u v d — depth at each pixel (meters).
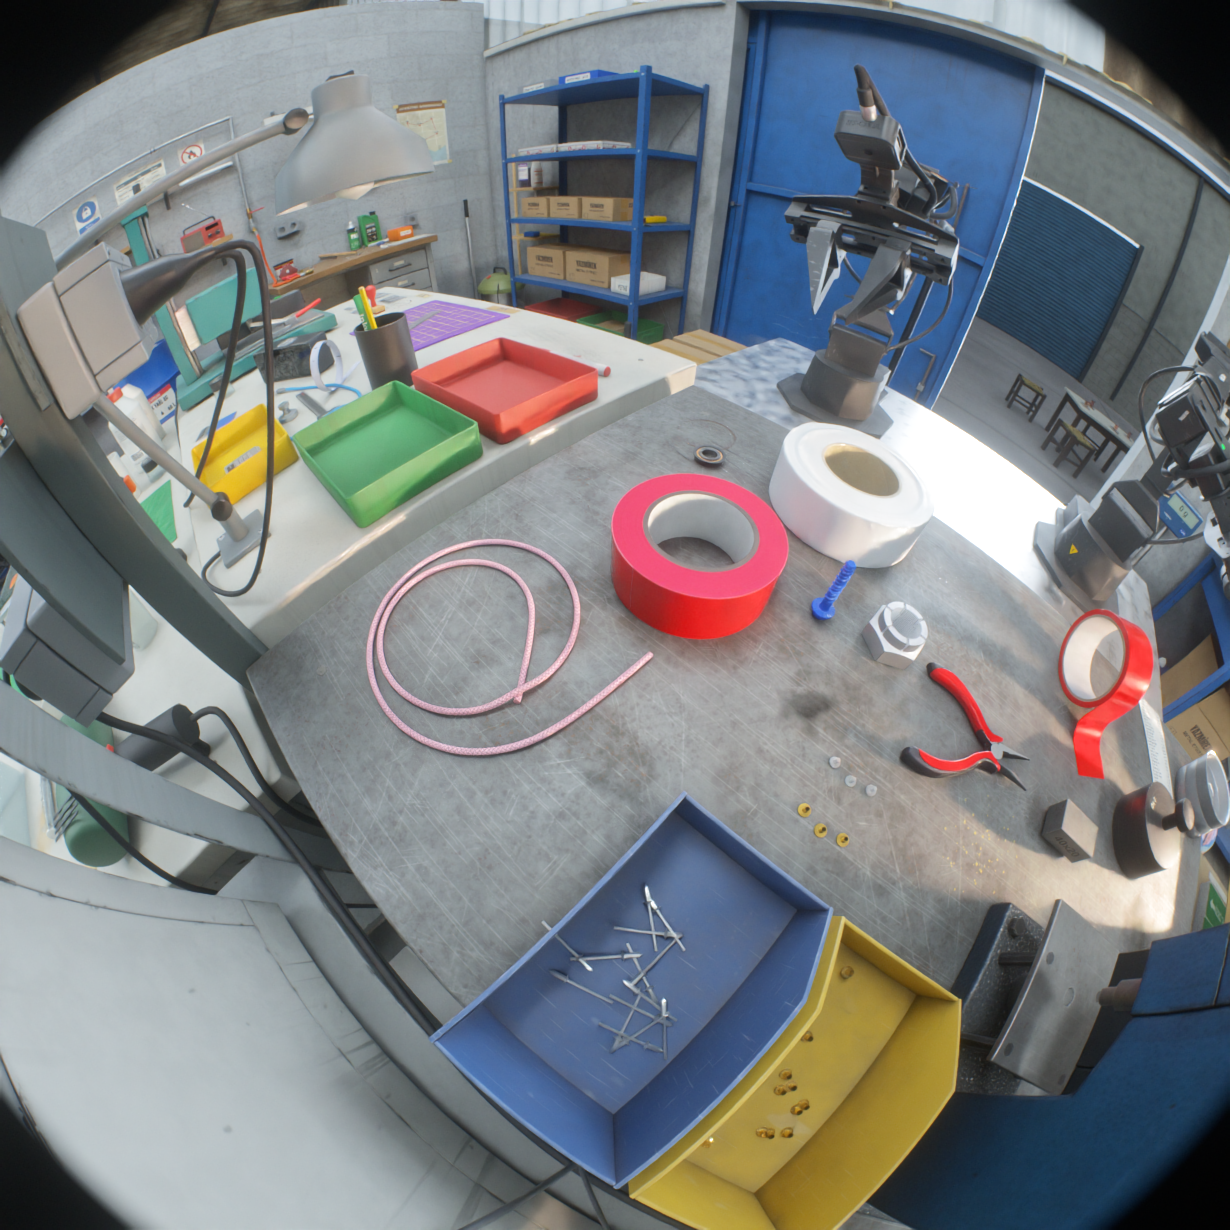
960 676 0.298
